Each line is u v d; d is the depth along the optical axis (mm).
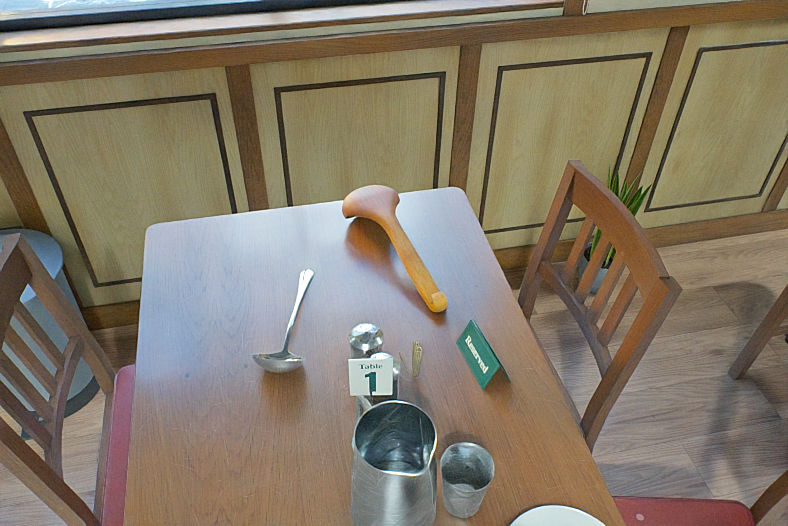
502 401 1115
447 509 970
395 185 2076
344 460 1033
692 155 2258
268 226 1436
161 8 1662
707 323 2251
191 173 1893
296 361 1104
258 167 1923
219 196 1965
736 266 2456
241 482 1004
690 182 2343
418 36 1741
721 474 1846
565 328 2228
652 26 1869
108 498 1295
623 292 1298
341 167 1988
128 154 1812
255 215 1462
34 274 1256
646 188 2086
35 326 1247
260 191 1980
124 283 2105
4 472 1827
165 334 1213
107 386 1505
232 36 1660
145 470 1017
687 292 2356
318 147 1925
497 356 1184
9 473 1825
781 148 2322
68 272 2034
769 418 1980
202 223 1441
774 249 2526
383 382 944
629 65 1962
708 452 1895
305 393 1123
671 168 2278
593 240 2243
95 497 1334
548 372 1160
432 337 1215
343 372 1155
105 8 1656
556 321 2250
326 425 1078
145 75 1676
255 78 1743
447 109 1931
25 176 1788
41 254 1744
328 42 1700
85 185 1847
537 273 1583
